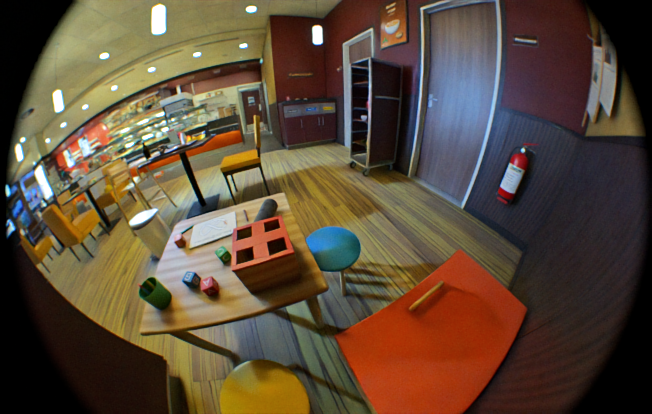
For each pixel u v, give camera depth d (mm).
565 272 177
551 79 324
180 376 340
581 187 235
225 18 1673
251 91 6637
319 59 2907
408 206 1485
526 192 757
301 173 2228
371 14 1430
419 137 1740
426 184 1850
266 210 570
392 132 1865
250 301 342
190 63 2863
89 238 943
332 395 397
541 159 594
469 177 1324
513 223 894
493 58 683
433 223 1256
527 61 421
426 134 1674
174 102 3883
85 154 2484
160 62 2003
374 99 1545
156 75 2462
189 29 1535
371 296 799
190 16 1201
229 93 5299
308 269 431
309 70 2971
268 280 362
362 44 1976
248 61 4164
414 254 1013
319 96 3381
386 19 1285
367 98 1892
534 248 590
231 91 5294
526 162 660
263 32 2520
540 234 605
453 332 313
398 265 955
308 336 630
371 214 1414
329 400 379
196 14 1226
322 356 548
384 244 1116
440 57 1113
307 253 480
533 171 674
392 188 1787
